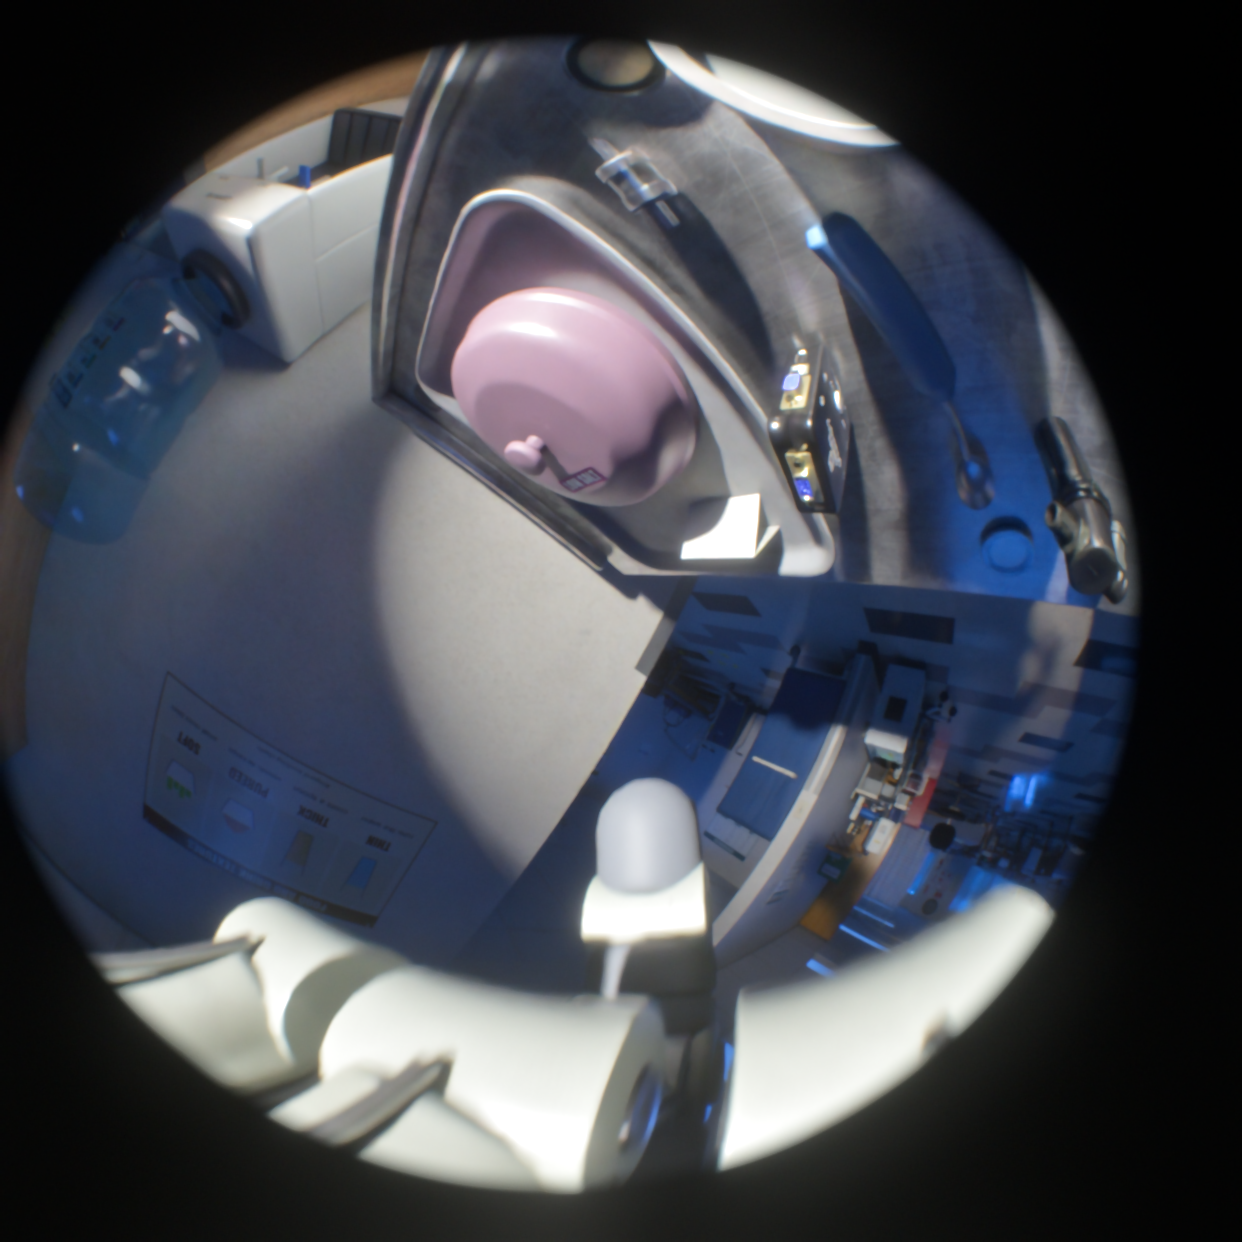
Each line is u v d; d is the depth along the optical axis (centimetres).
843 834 243.5
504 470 53.0
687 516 38.1
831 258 6.5
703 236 10.5
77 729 21.6
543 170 9.0
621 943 5.0
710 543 32.6
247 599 44.5
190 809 37.6
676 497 36.1
